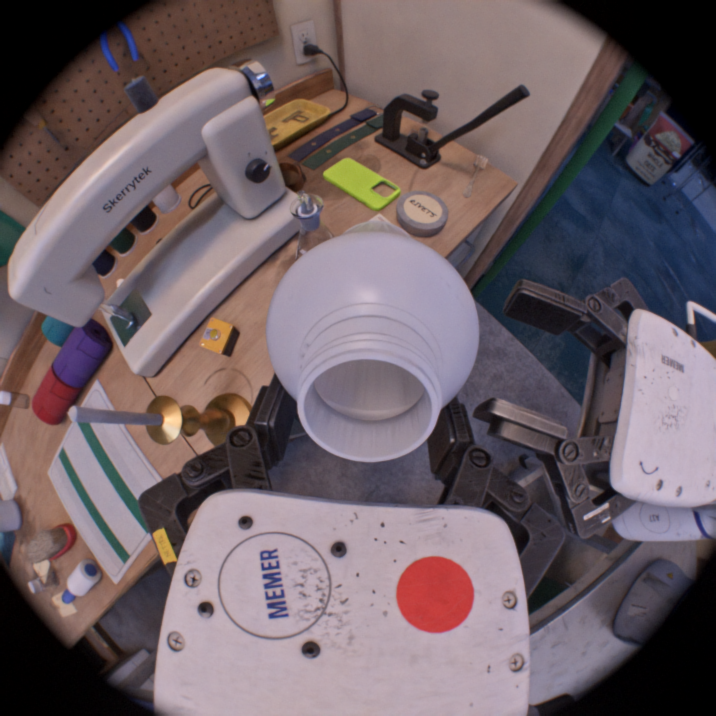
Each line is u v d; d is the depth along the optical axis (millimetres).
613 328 109
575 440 99
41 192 256
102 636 802
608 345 117
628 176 1537
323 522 69
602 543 607
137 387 412
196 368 416
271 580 53
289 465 1135
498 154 500
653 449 81
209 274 386
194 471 87
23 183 213
